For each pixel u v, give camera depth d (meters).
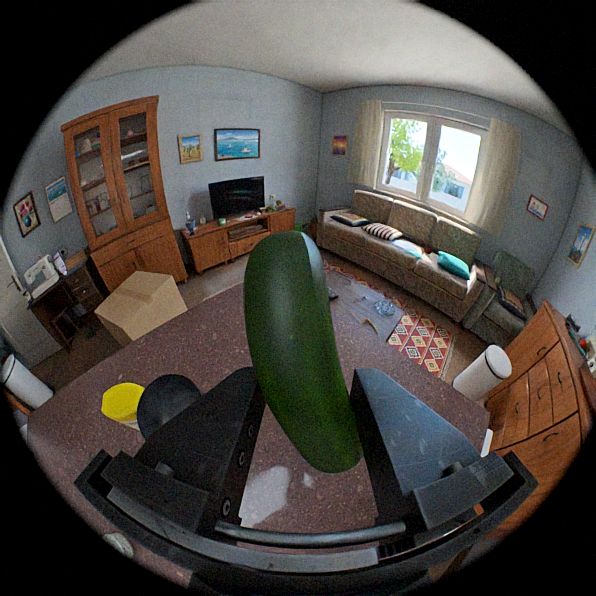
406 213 1.887
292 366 0.070
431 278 1.496
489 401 0.712
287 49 0.637
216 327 0.495
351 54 0.657
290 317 0.074
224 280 1.874
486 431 0.227
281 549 0.099
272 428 0.301
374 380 0.081
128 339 0.740
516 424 0.343
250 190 1.923
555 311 0.412
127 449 0.179
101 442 0.154
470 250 1.456
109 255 0.973
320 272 0.087
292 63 0.901
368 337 0.495
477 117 0.688
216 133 1.345
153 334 0.444
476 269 1.262
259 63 0.848
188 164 1.379
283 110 1.629
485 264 1.420
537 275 0.916
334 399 0.072
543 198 0.560
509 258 1.108
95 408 0.210
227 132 1.424
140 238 1.158
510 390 0.555
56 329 0.669
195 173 1.499
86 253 0.855
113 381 0.291
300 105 1.700
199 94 0.902
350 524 0.142
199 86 0.828
